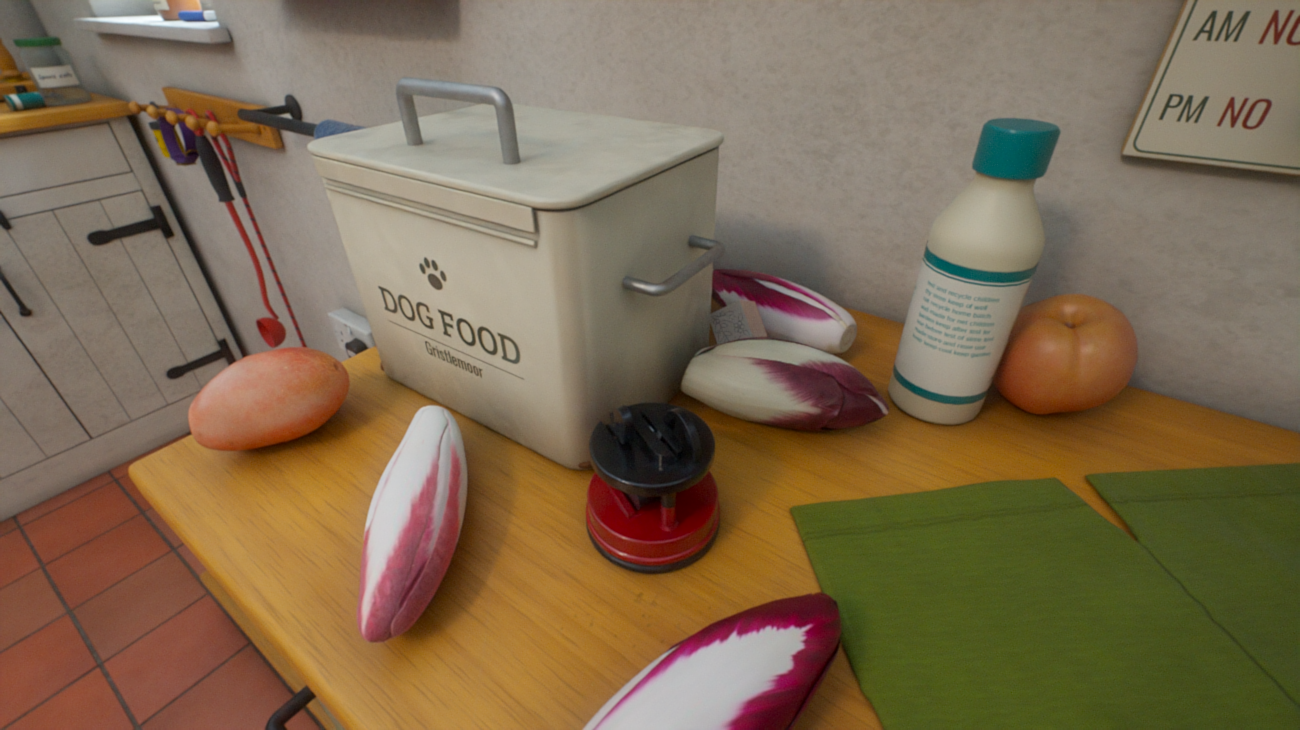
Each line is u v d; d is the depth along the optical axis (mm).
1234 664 246
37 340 1411
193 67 1116
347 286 1157
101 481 1580
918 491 337
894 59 421
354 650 261
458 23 657
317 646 263
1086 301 364
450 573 294
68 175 1364
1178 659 248
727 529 315
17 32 1514
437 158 314
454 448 324
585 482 346
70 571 1338
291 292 1356
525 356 320
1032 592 275
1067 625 259
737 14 472
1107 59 354
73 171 1368
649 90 552
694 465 275
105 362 1532
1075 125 378
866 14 418
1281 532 304
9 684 1122
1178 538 302
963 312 338
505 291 302
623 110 579
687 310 386
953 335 347
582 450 340
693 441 273
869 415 352
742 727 193
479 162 306
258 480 351
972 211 321
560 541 310
